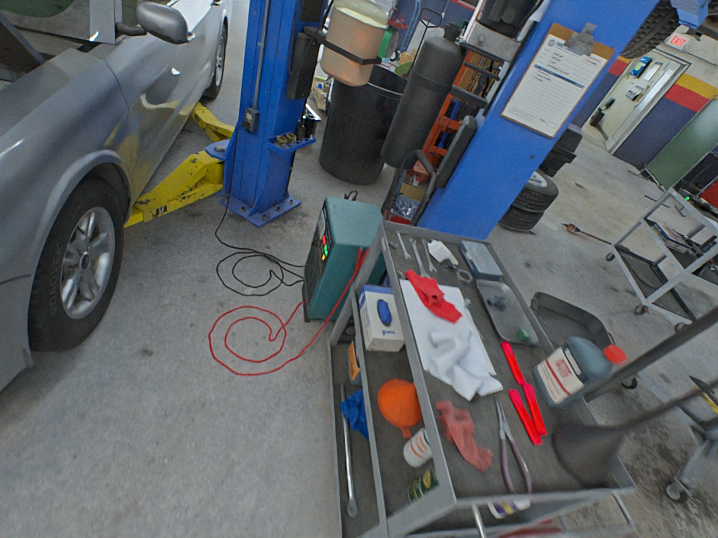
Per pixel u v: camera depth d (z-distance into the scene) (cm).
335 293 163.2
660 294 286.9
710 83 704.5
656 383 215.7
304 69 181.0
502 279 122.8
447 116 332.2
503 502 65.5
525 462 73.7
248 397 145.9
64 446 115.1
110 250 148.0
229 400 142.5
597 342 251.3
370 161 295.3
